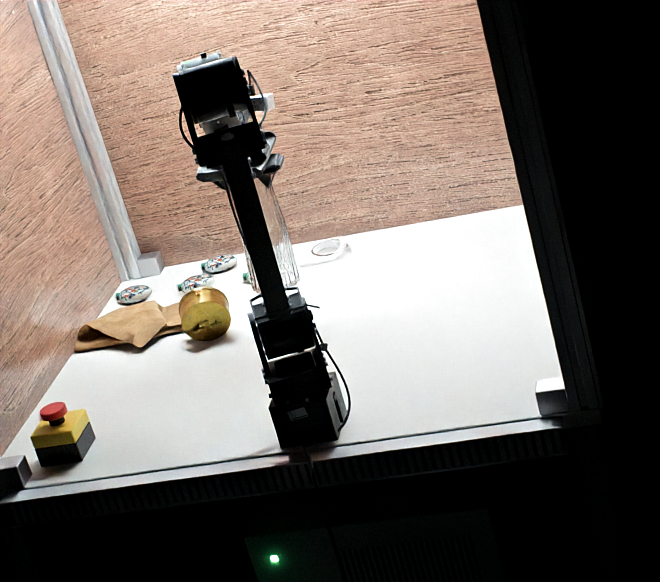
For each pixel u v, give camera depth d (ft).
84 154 9.401
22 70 8.841
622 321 9.255
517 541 8.806
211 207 9.552
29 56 8.965
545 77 6.656
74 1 9.136
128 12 9.108
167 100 9.302
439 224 9.251
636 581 8.495
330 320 8.351
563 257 6.470
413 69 8.963
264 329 7.024
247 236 6.584
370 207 9.374
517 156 6.317
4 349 8.055
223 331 8.494
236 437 7.362
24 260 8.456
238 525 10.136
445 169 9.190
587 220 7.460
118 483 7.257
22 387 8.179
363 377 7.609
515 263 8.426
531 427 6.757
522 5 6.244
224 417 7.592
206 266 9.432
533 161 6.345
